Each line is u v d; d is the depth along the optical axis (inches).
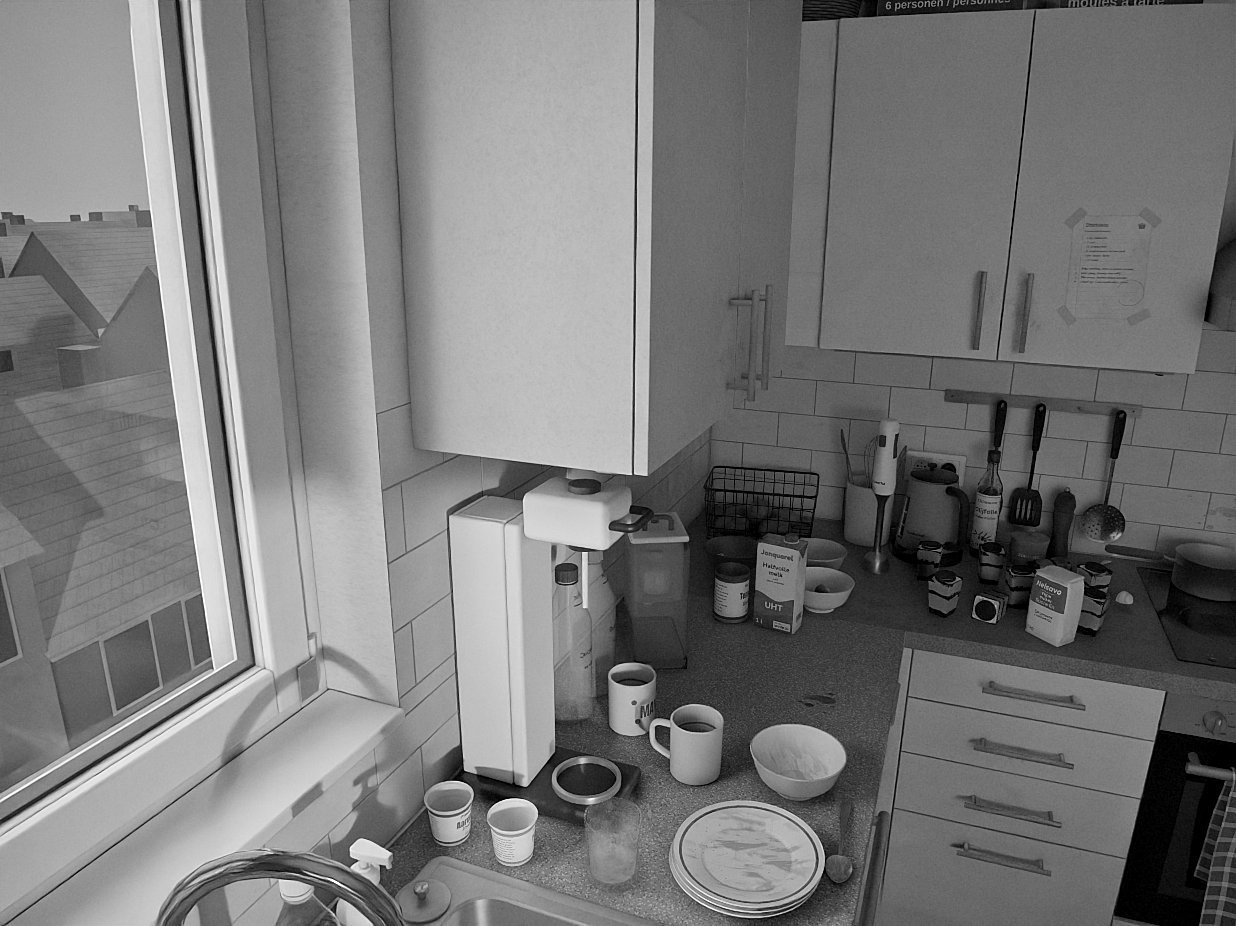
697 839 45.18
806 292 78.79
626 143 36.12
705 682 62.65
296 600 43.07
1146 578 80.49
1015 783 72.38
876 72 71.11
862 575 81.51
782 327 65.68
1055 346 71.47
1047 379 84.15
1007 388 85.76
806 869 42.78
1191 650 66.78
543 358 40.21
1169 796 67.78
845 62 71.79
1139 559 85.21
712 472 94.69
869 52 70.90
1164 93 63.91
